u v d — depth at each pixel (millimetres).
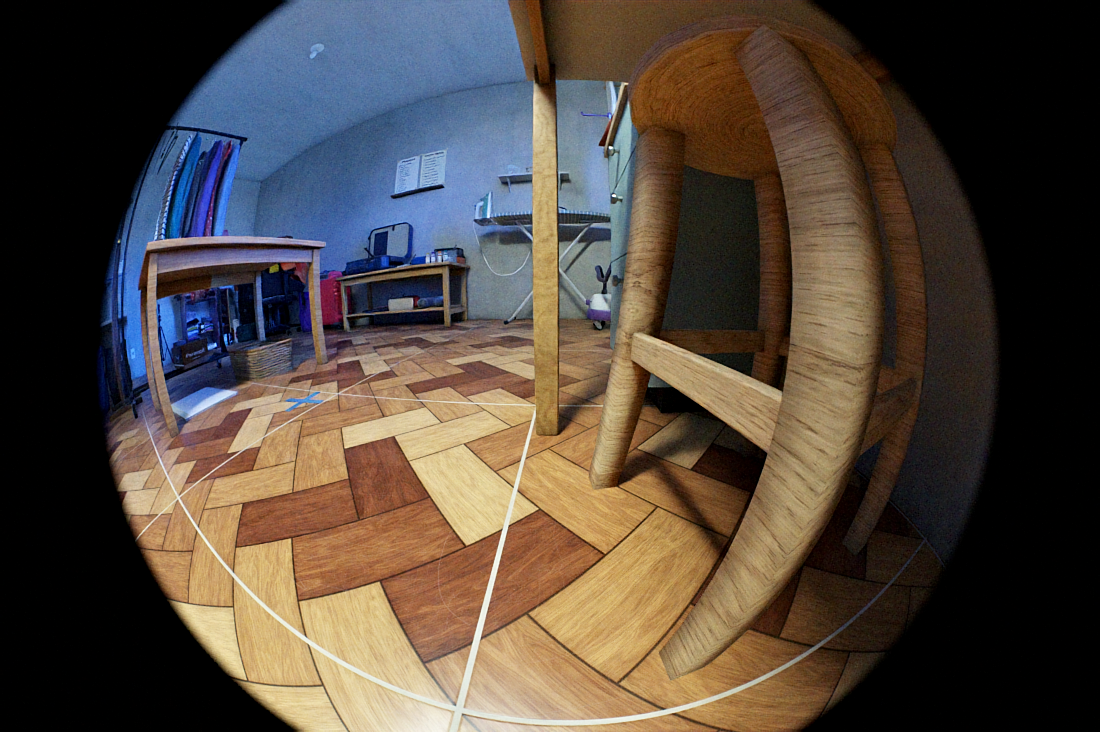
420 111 1980
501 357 1087
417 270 1987
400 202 2274
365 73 1170
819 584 122
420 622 151
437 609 169
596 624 163
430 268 1979
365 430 486
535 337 457
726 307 512
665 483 352
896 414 85
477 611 174
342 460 376
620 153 610
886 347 220
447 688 91
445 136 2076
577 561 237
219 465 246
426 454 427
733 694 57
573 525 289
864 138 67
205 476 199
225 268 616
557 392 479
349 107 1598
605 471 341
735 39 55
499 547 255
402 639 128
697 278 502
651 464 400
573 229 2286
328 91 1173
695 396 173
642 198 240
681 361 190
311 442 411
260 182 2111
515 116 2002
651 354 239
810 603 108
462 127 2046
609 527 282
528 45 263
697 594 175
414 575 202
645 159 224
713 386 153
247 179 1800
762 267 300
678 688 84
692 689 79
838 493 69
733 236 472
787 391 92
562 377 837
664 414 572
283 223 2329
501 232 2325
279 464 320
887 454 121
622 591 195
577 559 239
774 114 68
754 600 75
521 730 60
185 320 1174
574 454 440
